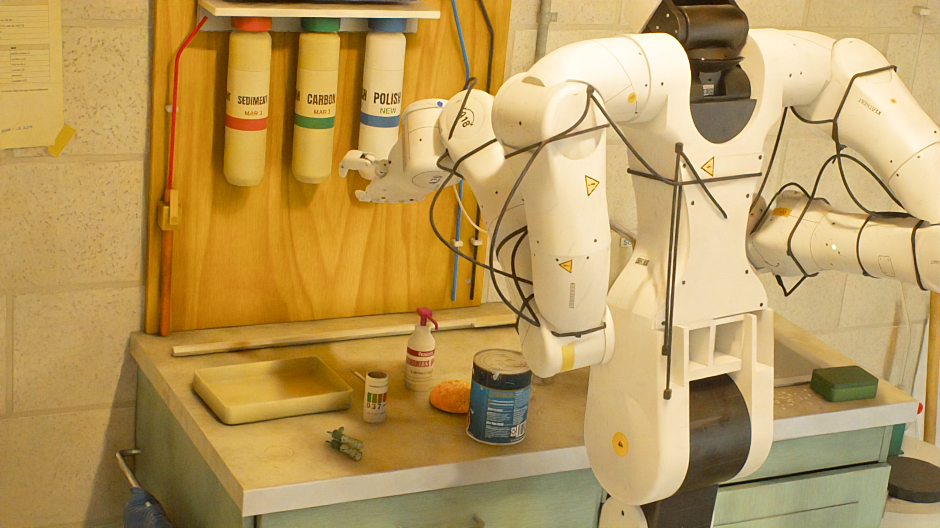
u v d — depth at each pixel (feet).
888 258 6.941
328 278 8.978
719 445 6.783
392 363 8.597
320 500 7.302
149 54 8.154
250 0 8.124
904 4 10.390
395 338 8.923
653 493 6.674
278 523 7.307
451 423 7.991
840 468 9.431
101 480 8.815
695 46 6.489
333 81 8.338
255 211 8.635
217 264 8.632
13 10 7.758
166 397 8.083
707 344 6.757
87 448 8.713
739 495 8.621
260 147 8.267
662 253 6.661
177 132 8.283
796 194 7.486
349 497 7.371
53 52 7.916
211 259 8.606
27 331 8.337
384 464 7.496
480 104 6.747
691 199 6.511
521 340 6.518
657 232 6.678
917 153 6.702
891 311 11.248
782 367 9.524
